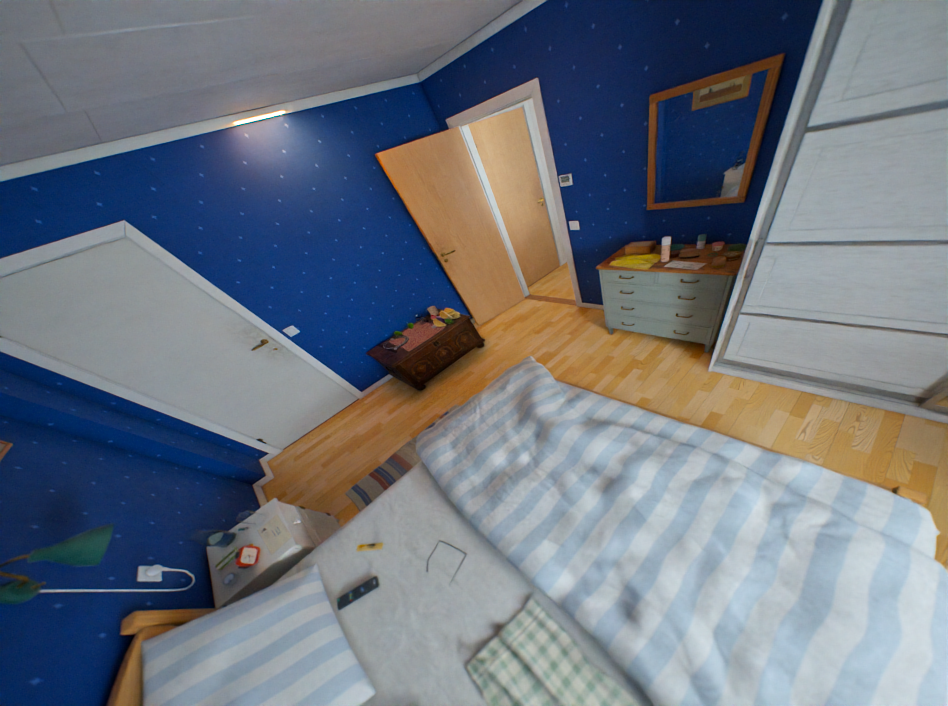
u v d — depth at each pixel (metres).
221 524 1.802
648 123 1.699
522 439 1.432
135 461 1.809
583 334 2.897
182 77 1.172
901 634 0.702
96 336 1.765
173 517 1.611
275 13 0.986
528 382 1.718
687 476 1.081
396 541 1.314
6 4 0.642
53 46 0.799
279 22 1.042
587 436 1.283
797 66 1.263
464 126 2.454
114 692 0.846
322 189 2.172
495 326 3.478
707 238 2.004
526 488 1.208
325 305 2.508
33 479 1.297
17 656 0.819
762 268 1.461
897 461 1.438
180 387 2.114
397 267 2.777
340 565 1.298
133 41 0.885
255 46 1.137
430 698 0.906
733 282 1.785
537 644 0.930
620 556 0.955
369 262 2.596
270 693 0.878
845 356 1.572
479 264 3.146
